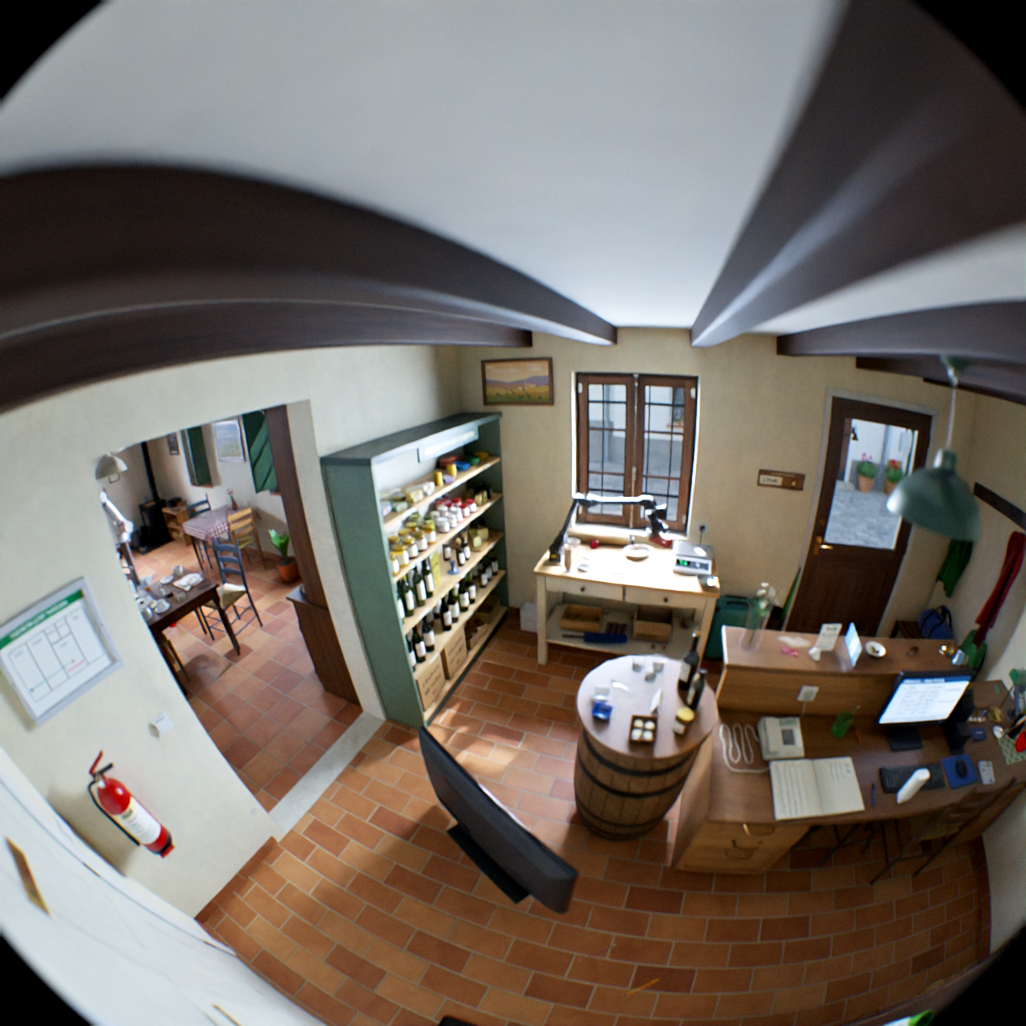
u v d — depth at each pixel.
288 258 0.344
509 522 3.446
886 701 1.135
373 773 2.140
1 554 0.526
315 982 0.812
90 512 0.865
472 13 0.110
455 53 0.154
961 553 1.735
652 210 0.488
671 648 2.786
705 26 0.097
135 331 0.565
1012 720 0.764
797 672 1.381
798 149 0.184
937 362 1.061
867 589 2.440
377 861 1.566
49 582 0.708
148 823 0.795
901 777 0.926
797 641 1.540
